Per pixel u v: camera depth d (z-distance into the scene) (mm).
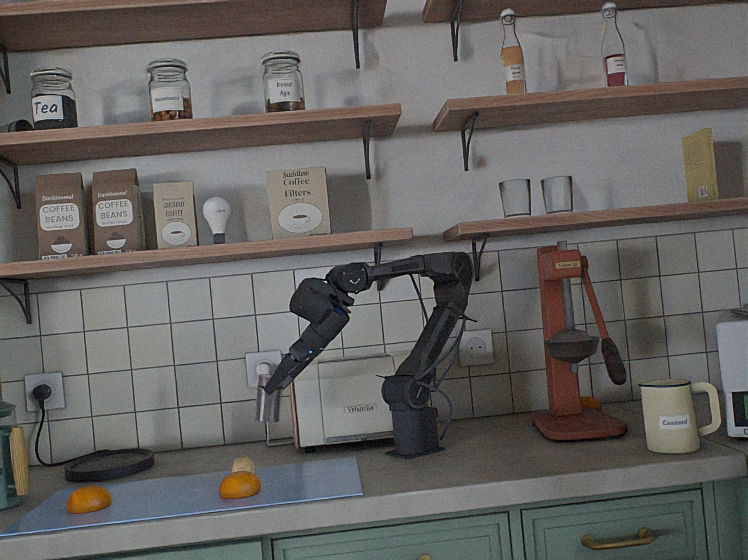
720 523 1268
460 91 1829
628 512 1261
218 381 1750
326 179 1704
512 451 1403
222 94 1787
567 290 1508
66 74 1593
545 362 1648
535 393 1804
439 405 1786
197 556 1181
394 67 1818
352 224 1803
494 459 1353
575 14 1854
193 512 1178
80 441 1723
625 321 1824
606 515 1258
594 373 1815
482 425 1688
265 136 1680
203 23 1680
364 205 1806
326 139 1773
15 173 1714
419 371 1453
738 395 1295
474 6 1734
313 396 1555
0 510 1321
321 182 1682
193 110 1781
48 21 1587
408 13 1823
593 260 1820
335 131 1697
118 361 1733
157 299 1743
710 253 1843
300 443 1552
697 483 1267
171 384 1741
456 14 1748
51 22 1594
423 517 1232
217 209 1589
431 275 1545
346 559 1221
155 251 1547
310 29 1781
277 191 1680
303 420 1553
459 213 1823
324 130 1676
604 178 1851
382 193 1810
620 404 1786
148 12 1590
